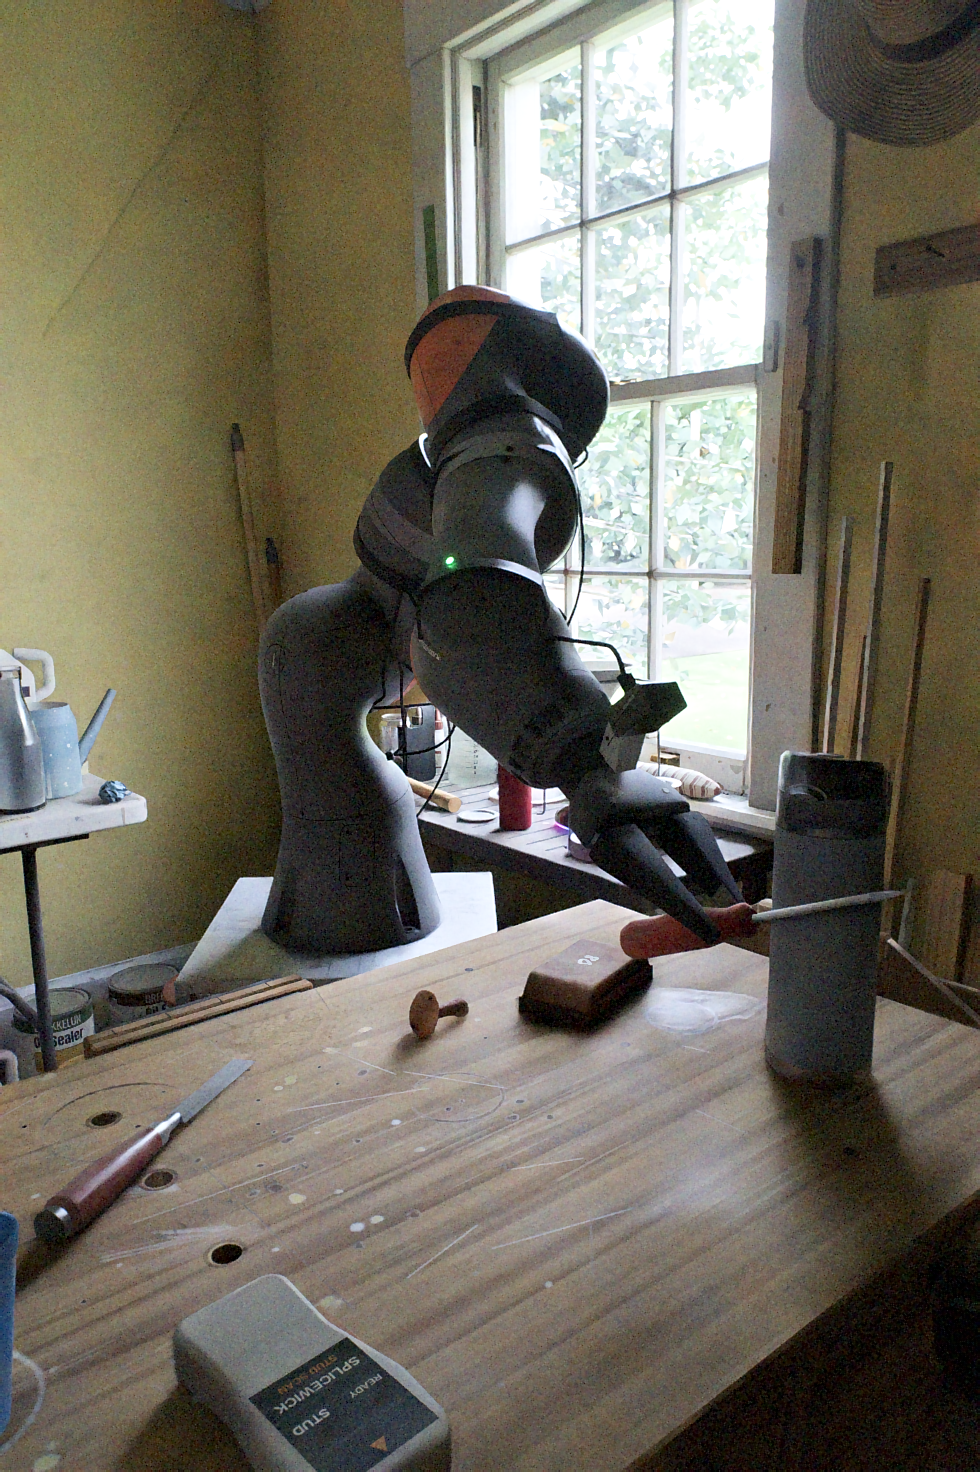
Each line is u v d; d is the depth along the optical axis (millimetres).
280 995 1018
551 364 1096
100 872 2644
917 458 1469
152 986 2540
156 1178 732
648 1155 743
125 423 2537
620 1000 979
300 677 1284
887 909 1492
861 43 1373
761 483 1644
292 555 2800
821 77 1397
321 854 1345
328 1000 998
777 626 1655
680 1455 519
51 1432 520
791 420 1545
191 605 2700
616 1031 927
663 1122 784
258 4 2564
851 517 1506
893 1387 776
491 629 828
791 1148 748
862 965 800
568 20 1943
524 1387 543
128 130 2453
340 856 1341
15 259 2341
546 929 1168
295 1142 765
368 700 1331
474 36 2028
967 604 1442
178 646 2693
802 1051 816
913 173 1423
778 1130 771
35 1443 513
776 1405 712
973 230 1355
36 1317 597
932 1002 1125
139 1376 553
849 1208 681
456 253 2148
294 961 1311
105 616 2568
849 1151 743
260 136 2651
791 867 801
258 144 2650
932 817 1520
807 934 799
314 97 2458
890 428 1494
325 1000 998
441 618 840
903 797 1479
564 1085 838
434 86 2105
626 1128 777
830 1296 604
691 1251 643
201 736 2765
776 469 1620
